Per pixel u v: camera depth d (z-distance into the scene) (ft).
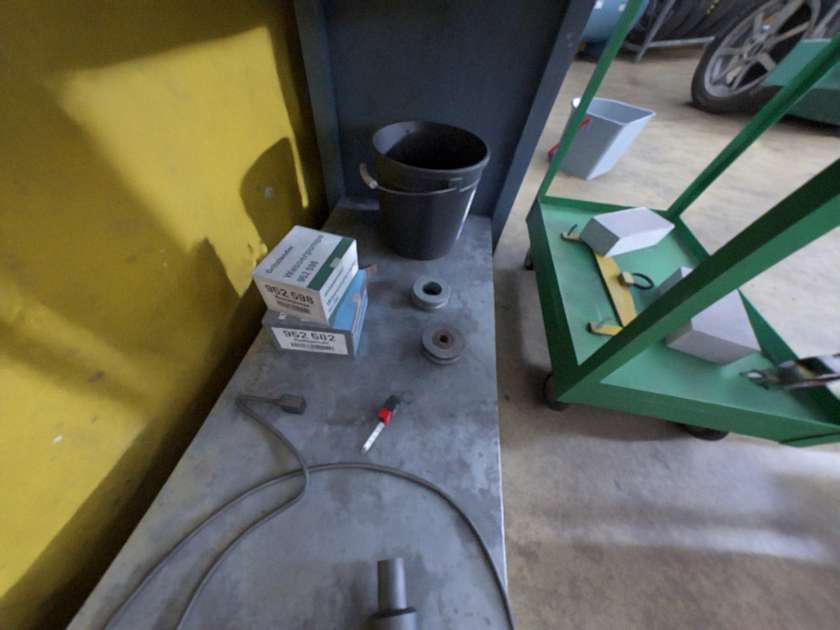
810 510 2.132
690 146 6.284
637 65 10.838
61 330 1.223
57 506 1.350
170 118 1.516
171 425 1.842
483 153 2.205
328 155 2.855
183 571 1.241
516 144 2.589
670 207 3.066
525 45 2.216
